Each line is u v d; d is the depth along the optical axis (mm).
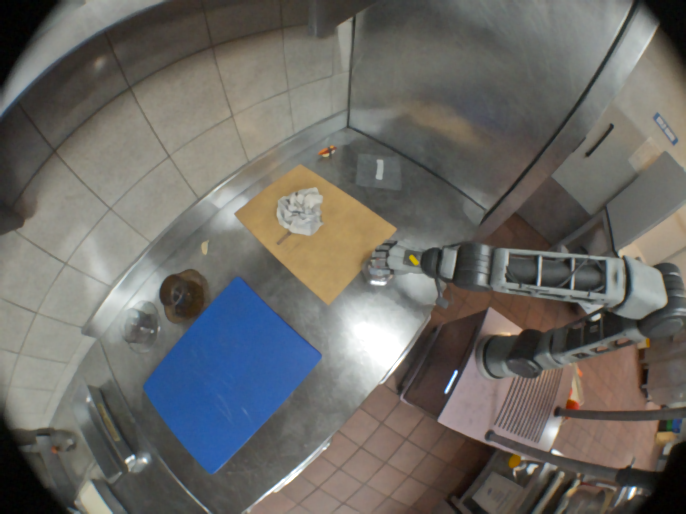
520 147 453
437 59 427
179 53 232
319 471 867
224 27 257
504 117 429
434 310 1388
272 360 420
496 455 784
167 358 382
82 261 273
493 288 326
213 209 586
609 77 145
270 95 499
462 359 725
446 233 625
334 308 503
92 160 211
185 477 251
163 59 215
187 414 329
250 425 345
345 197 652
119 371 342
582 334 295
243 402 368
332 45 501
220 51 298
